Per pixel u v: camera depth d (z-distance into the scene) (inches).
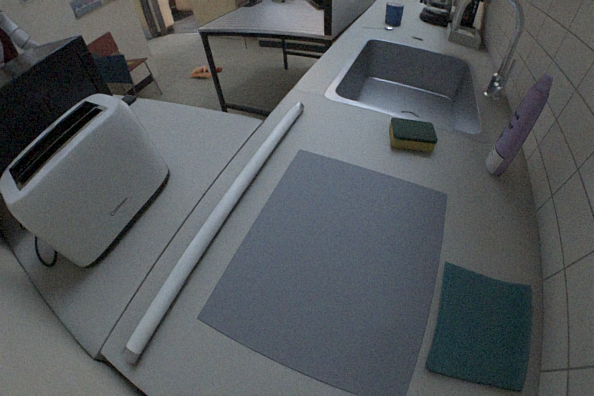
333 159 19.31
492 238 14.46
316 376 10.91
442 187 17.24
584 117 10.84
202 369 11.30
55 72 15.36
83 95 18.66
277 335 12.26
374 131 21.15
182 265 13.89
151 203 18.01
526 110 13.06
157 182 17.80
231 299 13.53
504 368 9.39
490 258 13.67
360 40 34.05
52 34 58.95
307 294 13.51
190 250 14.44
